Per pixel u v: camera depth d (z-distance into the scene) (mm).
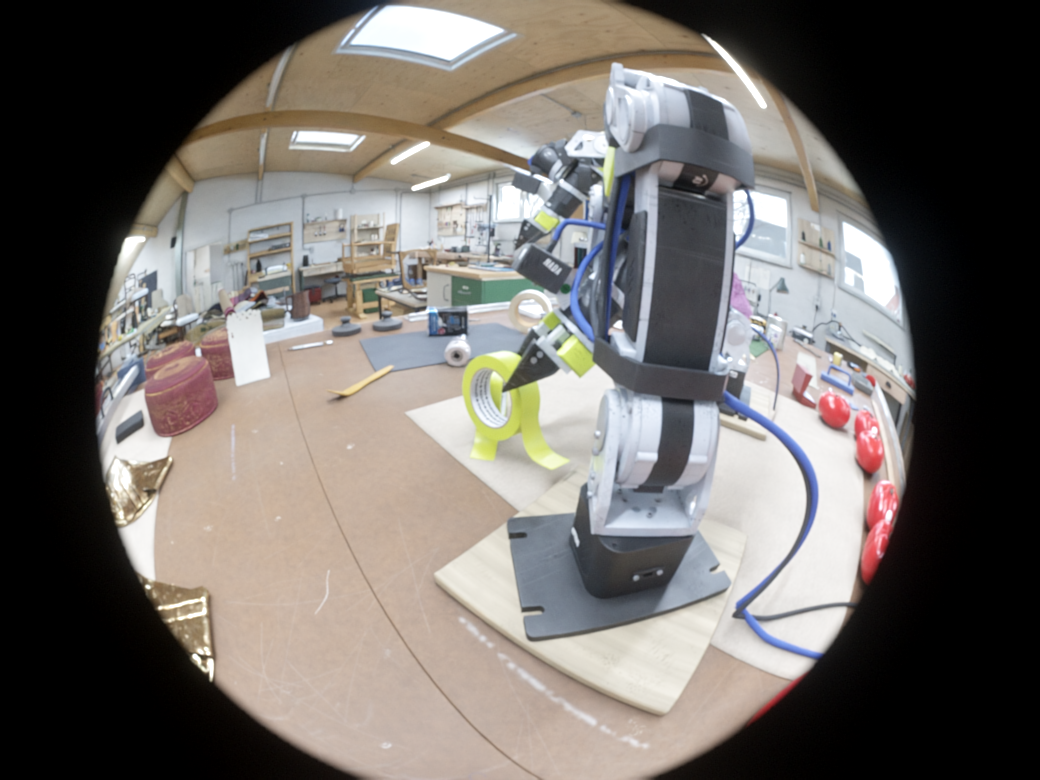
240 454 401
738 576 253
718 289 179
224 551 246
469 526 336
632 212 308
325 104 2463
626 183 203
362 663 186
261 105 1879
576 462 439
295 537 292
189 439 410
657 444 194
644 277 184
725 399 200
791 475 389
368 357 765
